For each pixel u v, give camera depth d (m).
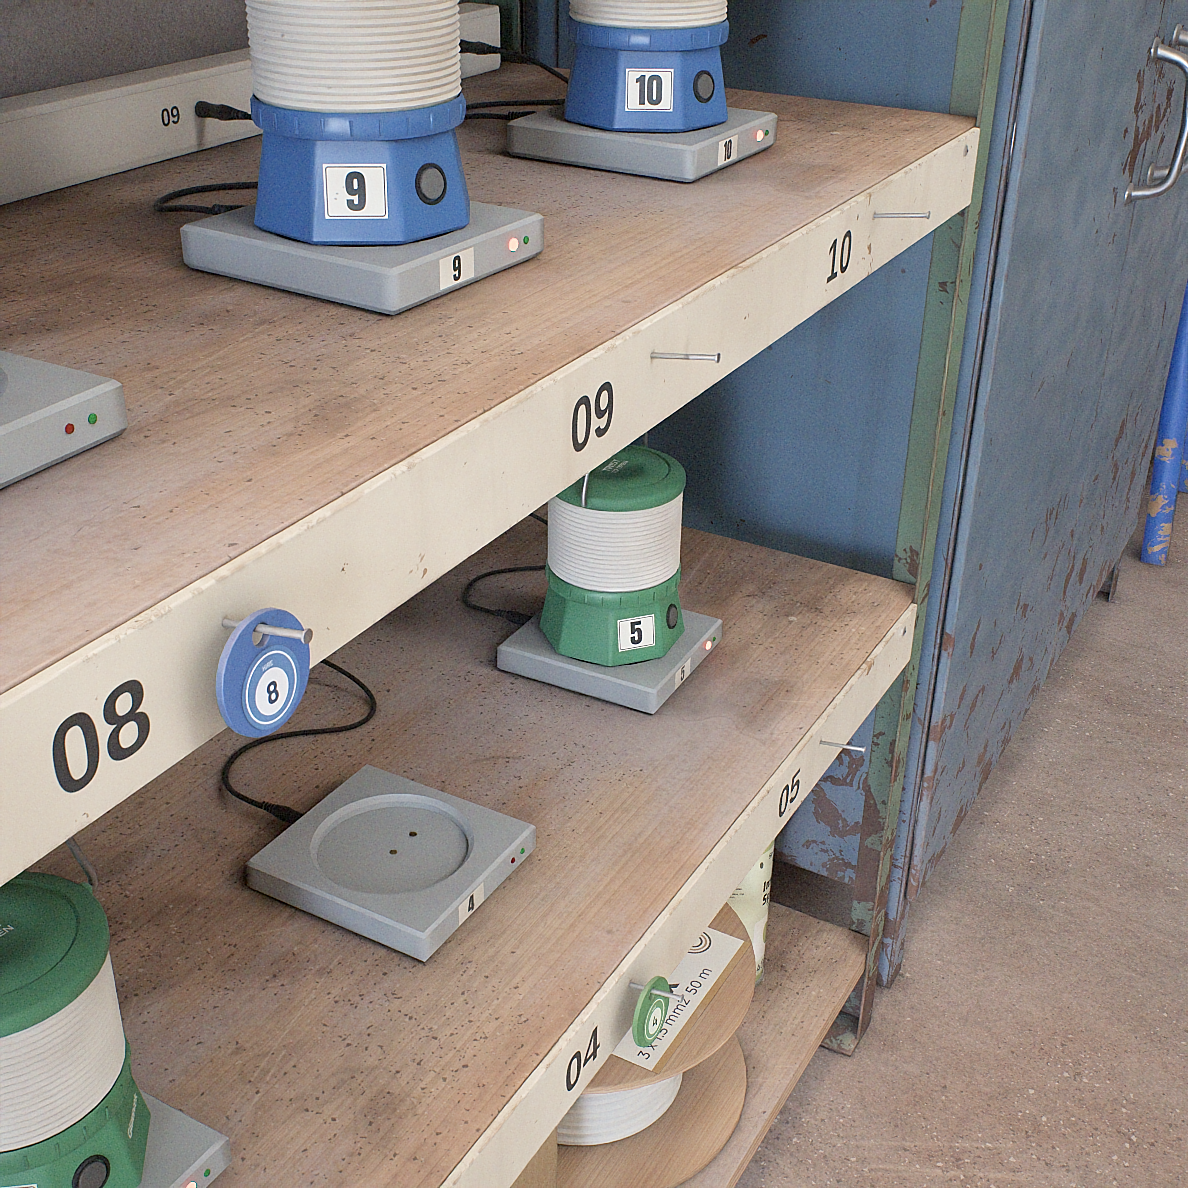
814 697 1.037
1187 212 1.766
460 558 0.551
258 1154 0.692
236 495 0.483
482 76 1.115
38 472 0.496
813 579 1.186
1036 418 1.317
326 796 0.930
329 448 0.516
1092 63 1.171
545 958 0.808
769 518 1.289
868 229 0.847
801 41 1.108
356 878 0.841
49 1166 0.610
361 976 0.794
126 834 0.895
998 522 1.287
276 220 0.660
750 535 1.305
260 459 0.507
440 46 0.637
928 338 1.094
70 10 0.835
